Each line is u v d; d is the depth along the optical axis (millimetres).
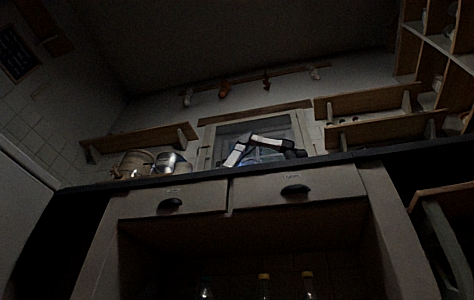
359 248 1046
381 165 882
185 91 2708
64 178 1908
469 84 1331
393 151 878
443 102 1445
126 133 2011
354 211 840
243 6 2231
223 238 1042
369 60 2295
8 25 1531
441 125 1415
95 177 2012
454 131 1407
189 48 2562
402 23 1626
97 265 864
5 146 900
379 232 729
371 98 1683
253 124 2121
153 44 2532
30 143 1663
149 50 2584
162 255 1245
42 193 1035
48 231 1564
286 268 1137
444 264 951
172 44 2531
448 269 930
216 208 909
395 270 624
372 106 1735
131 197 1060
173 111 2489
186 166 1257
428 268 599
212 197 951
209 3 2217
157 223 951
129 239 1039
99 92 2498
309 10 2233
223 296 1110
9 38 1551
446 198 676
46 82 1860
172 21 2349
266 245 1091
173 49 2573
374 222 770
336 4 2175
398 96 1658
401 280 600
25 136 1632
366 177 863
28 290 1301
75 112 2143
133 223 977
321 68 2392
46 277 1395
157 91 2939
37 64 1791
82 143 2118
